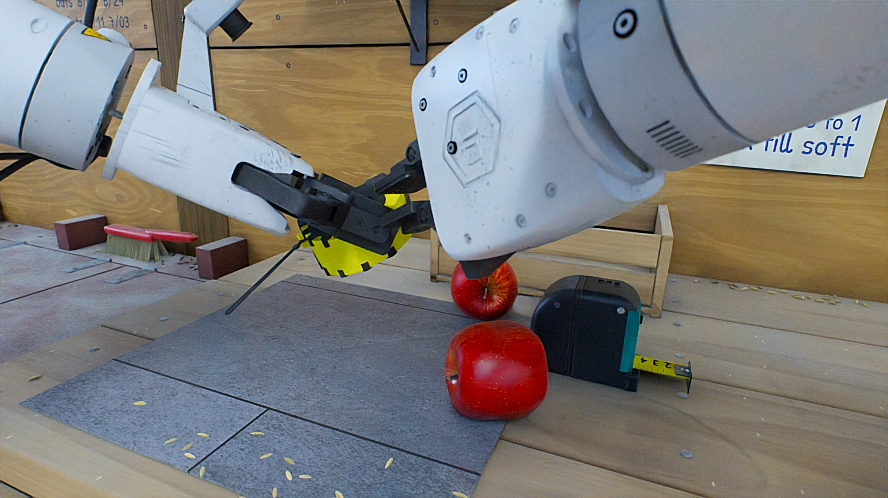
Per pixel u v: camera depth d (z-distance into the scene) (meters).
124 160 0.258
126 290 0.924
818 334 0.547
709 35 0.130
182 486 0.314
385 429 0.369
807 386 0.444
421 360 0.467
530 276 0.618
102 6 1.039
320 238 0.344
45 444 0.348
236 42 0.931
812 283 0.670
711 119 0.144
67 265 1.047
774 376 0.459
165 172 0.264
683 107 0.144
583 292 0.419
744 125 0.143
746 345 0.517
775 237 0.673
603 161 0.174
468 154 0.223
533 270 0.615
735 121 0.142
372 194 0.378
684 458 0.350
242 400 0.399
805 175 0.642
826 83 0.124
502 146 0.204
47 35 0.242
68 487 0.325
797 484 0.328
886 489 0.326
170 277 0.994
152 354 0.466
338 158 0.910
